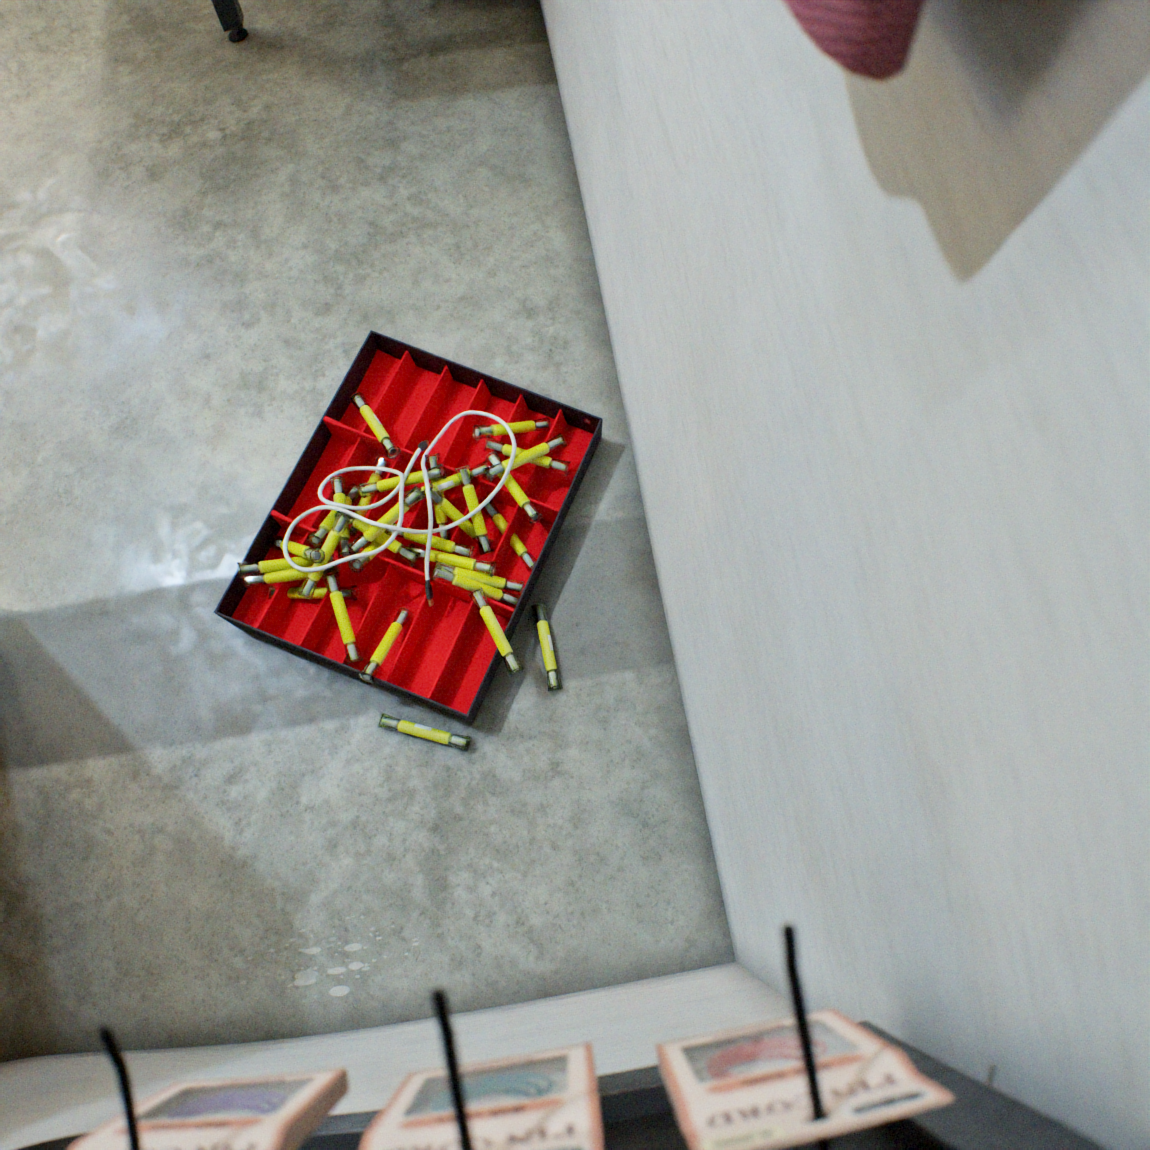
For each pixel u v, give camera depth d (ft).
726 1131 0.872
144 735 3.790
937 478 1.190
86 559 4.011
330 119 4.778
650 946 3.599
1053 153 0.801
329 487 4.123
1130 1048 0.879
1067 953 1.016
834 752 1.834
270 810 3.715
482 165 4.696
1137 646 0.823
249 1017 3.475
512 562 4.038
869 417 1.383
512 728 3.838
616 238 3.684
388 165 4.685
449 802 3.743
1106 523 0.845
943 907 1.392
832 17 0.796
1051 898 1.047
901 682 1.424
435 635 3.929
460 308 4.437
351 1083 2.494
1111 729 0.884
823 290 1.489
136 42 4.988
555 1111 0.941
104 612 3.942
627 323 3.753
